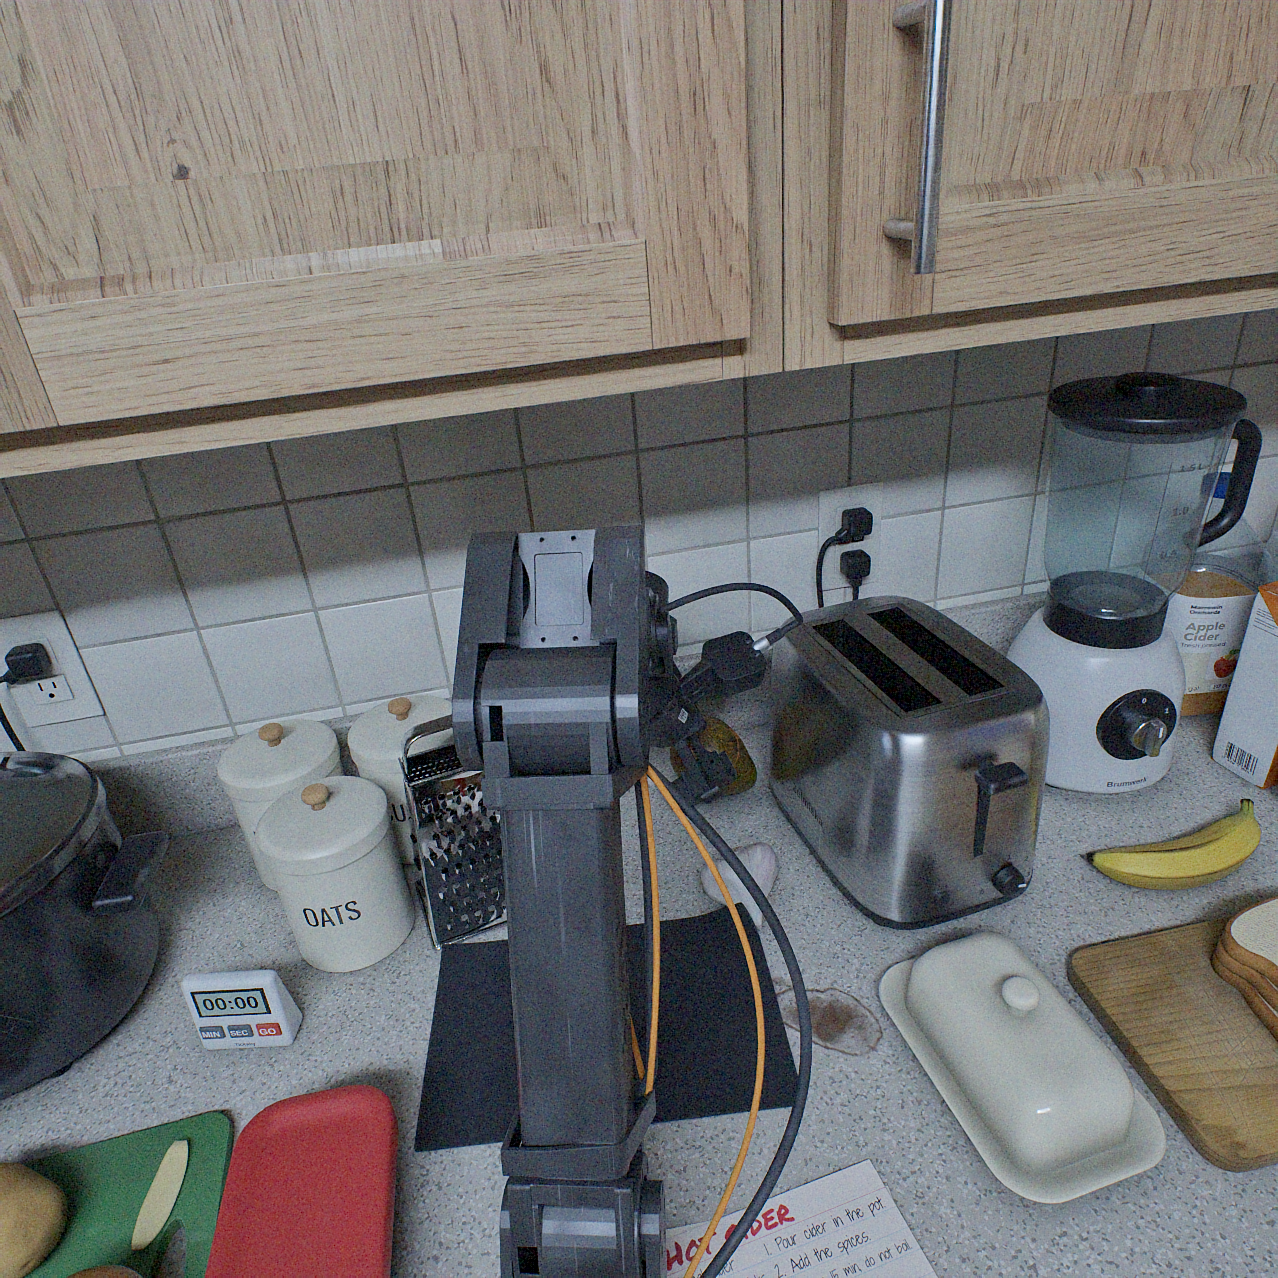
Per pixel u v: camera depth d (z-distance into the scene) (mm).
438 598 877
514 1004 419
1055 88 471
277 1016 667
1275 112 505
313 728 829
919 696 710
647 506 879
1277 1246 504
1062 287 522
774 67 456
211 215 421
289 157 414
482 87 417
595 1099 418
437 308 457
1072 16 456
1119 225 512
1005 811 688
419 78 411
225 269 432
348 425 493
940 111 422
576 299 469
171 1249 555
